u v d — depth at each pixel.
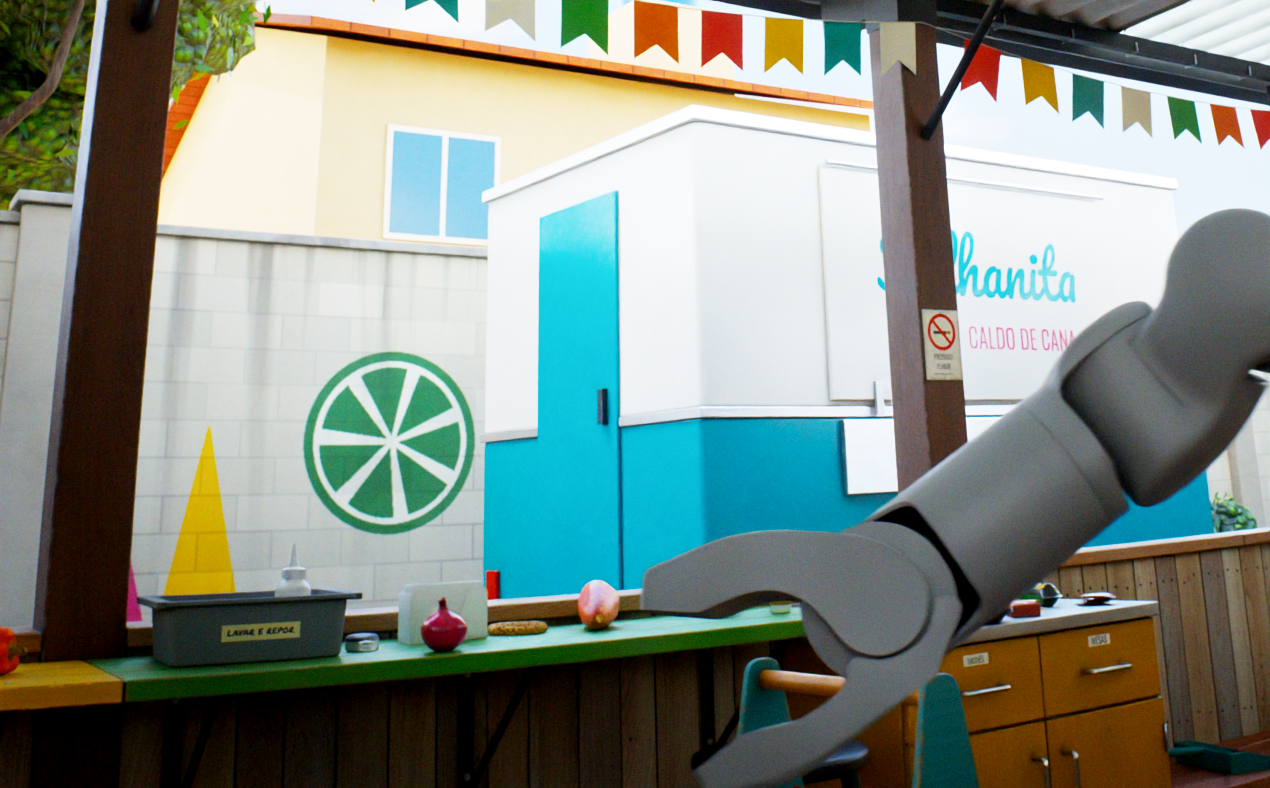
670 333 5.670
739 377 5.574
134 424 2.488
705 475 5.346
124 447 2.466
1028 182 7.005
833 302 5.959
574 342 6.211
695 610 0.568
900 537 0.582
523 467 6.420
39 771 2.227
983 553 0.574
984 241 6.648
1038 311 6.744
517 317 6.709
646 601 0.575
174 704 2.381
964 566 0.572
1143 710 3.126
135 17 2.691
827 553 0.569
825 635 0.567
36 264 7.155
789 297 5.850
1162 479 0.588
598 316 6.089
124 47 2.679
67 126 10.079
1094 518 0.589
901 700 0.543
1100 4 4.874
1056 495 0.583
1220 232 0.594
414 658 2.292
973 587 0.582
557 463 6.150
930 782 1.116
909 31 3.920
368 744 2.563
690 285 5.618
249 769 2.429
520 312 6.694
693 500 5.353
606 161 6.303
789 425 5.659
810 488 5.632
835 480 5.722
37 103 8.631
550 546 6.078
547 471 6.206
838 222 6.108
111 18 2.680
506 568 6.389
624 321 5.955
